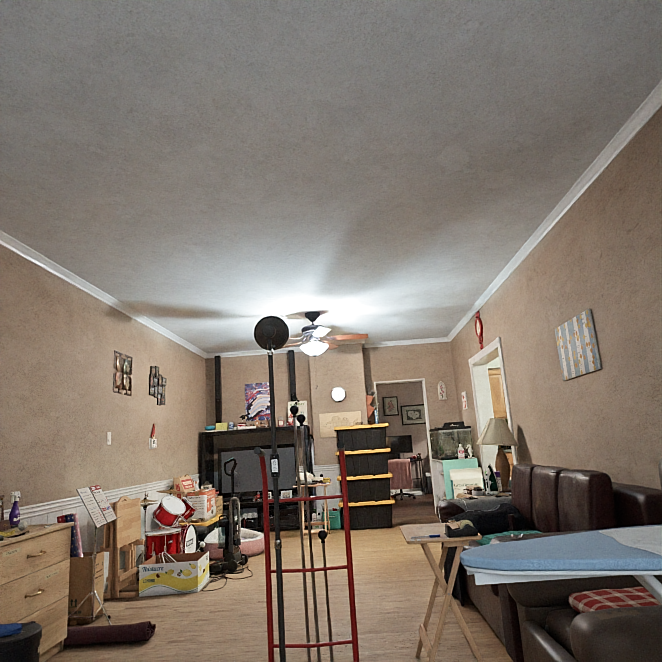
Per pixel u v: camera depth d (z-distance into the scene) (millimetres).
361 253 4459
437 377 8341
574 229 3632
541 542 1243
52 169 2871
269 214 3601
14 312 3725
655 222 2689
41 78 2191
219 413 8063
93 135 2597
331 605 3778
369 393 8333
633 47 2247
